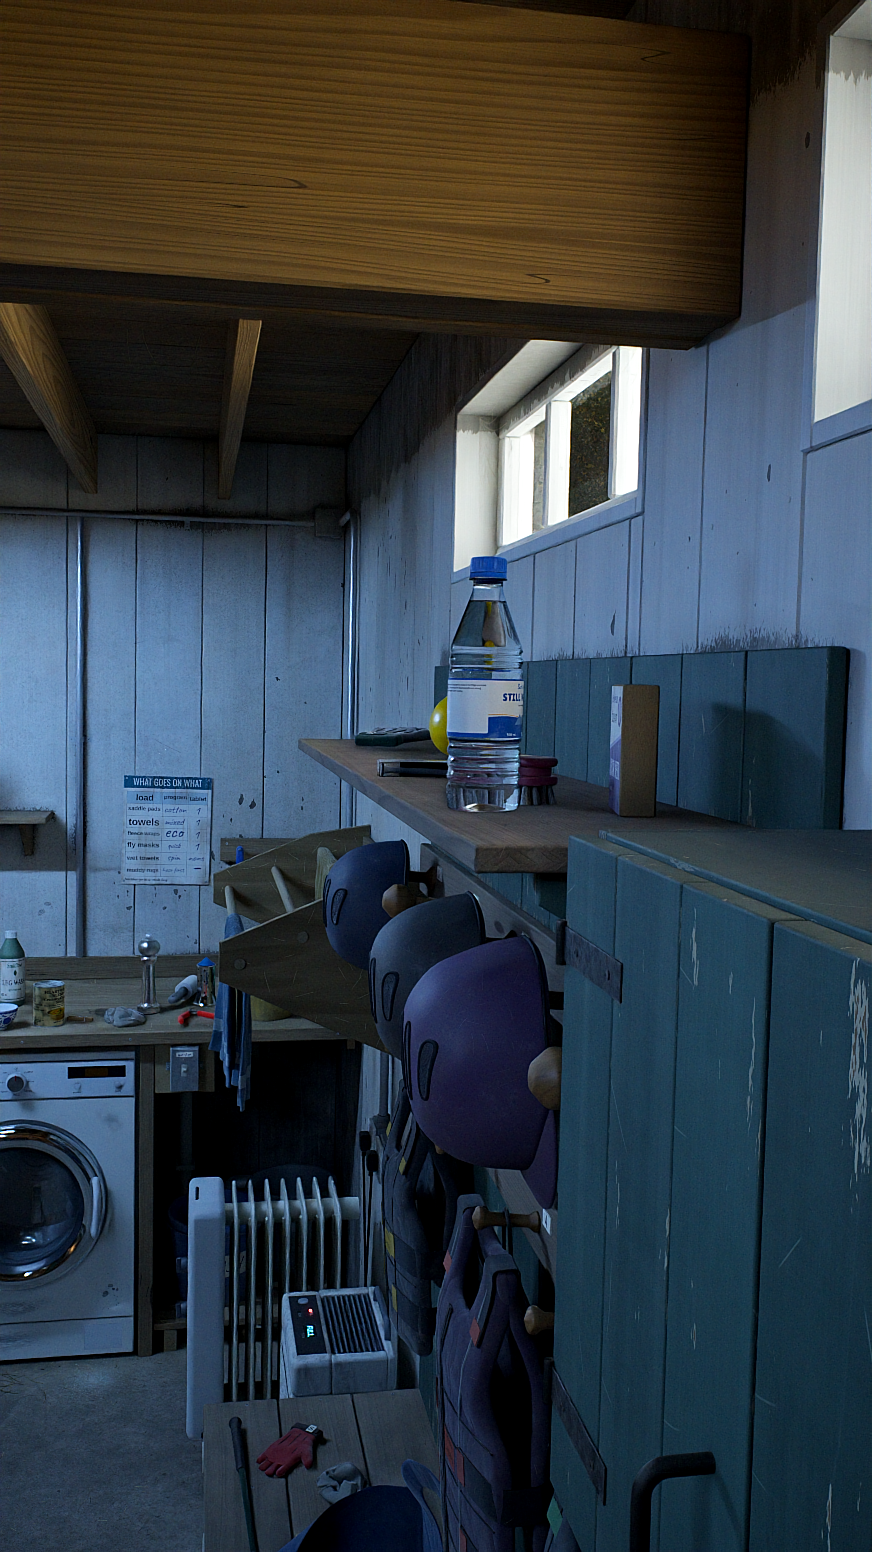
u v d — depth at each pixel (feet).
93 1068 11.319
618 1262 2.281
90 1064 11.315
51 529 12.945
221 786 13.423
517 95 3.481
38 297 3.590
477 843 2.886
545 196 3.513
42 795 13.114
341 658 13.544
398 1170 6.624
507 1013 4.364
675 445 4.146
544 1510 4.721
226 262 3.379
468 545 7.722
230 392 8.277
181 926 13.452
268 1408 8.068
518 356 6.267
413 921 5.459
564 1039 2.627
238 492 13.241
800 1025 1.604
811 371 3.212
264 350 9.562
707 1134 1.891
